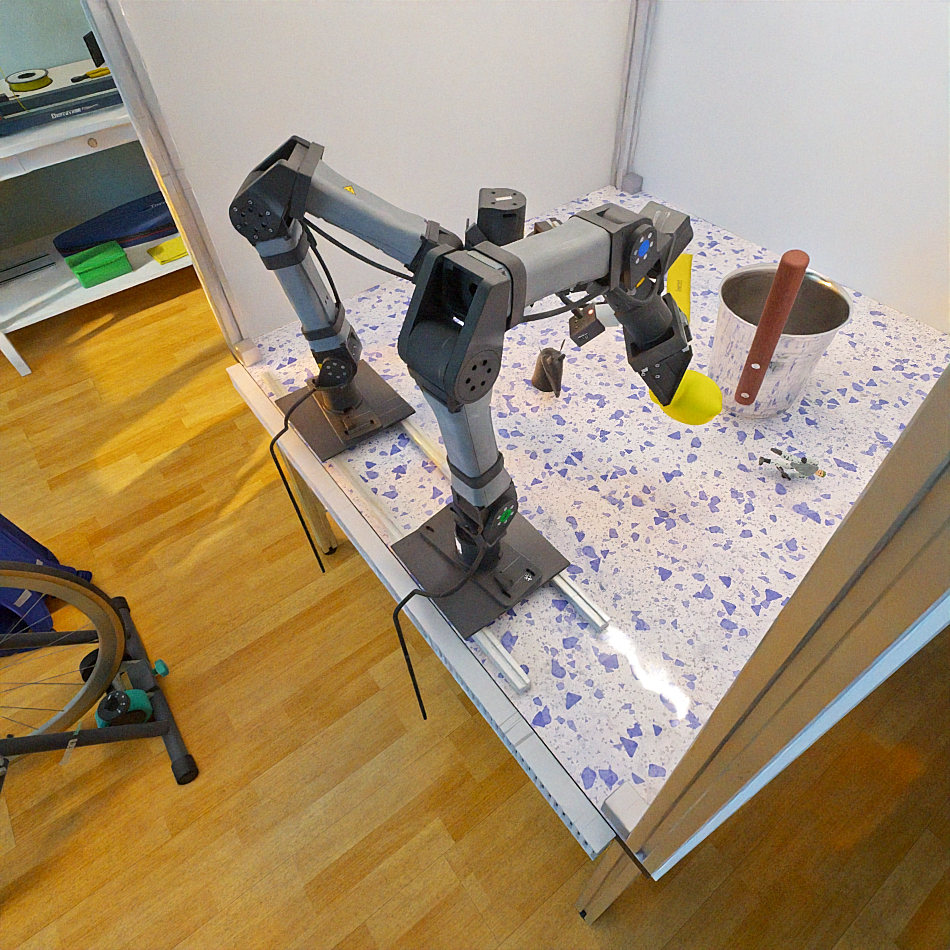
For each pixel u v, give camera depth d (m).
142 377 2.384
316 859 1.324
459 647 0.845
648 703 0.783
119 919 1.271
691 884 1.267
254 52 0.999
